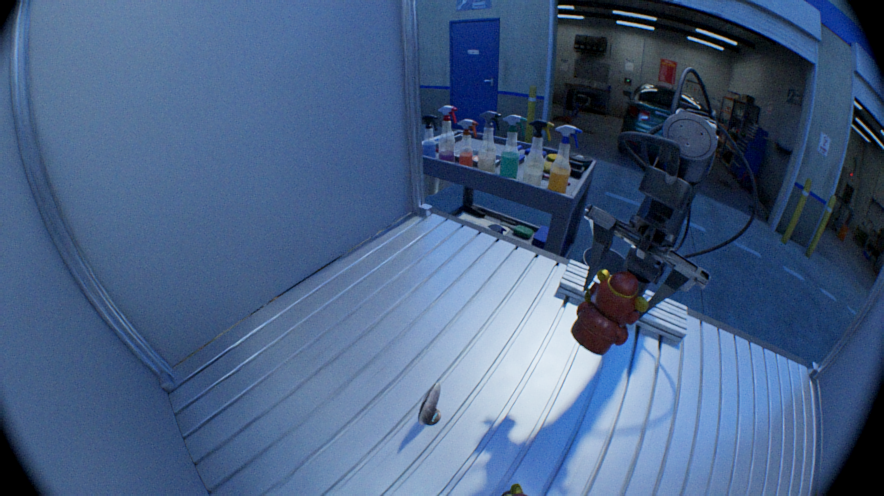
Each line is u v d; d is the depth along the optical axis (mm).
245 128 405
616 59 7122
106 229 243
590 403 354
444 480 280
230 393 363
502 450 312
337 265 664
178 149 320
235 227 449
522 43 3762
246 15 316
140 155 268
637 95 3887
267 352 447
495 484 270
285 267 570
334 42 471
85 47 120
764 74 2549
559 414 348
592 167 1344
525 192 1168
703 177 206
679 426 273
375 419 358
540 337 476
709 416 263
